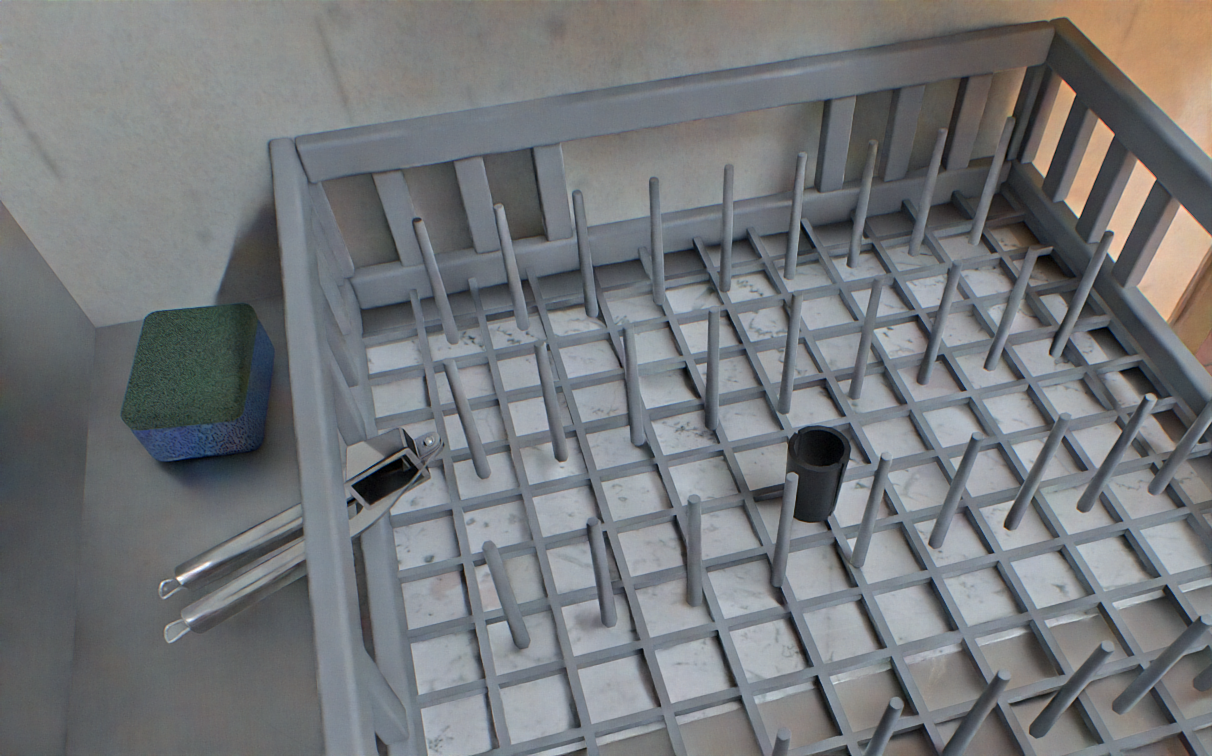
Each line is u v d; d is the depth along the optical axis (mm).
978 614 419
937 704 398
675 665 405
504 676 394
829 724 393
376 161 459
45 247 482
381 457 406
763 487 458
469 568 424
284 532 414
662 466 457
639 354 509
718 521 447
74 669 406
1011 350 501
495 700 388
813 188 558
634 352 409
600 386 496
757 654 408
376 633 390
